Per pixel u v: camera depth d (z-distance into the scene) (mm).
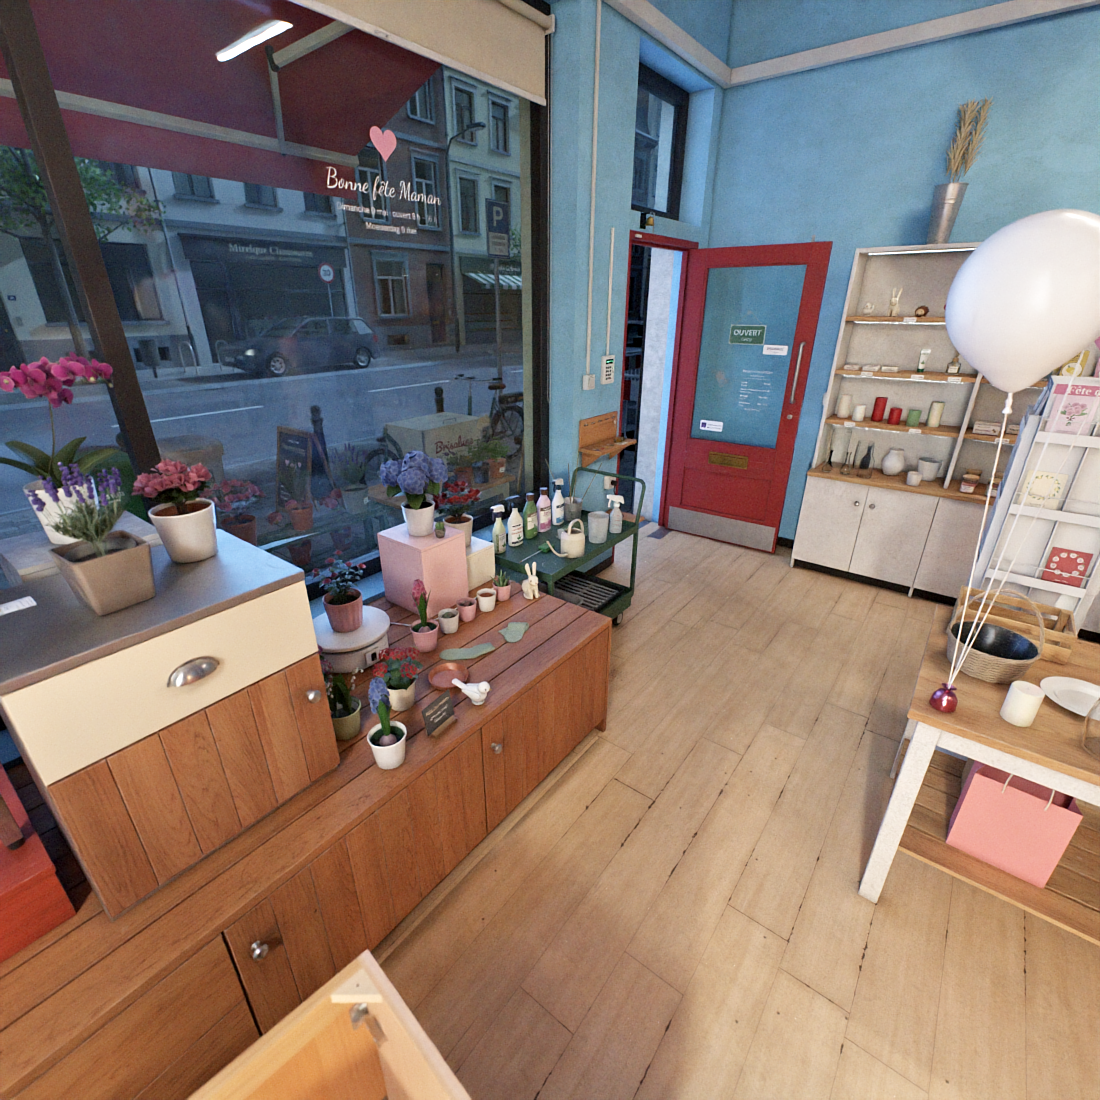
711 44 3485
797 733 2546
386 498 3253
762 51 3549
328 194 3735
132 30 2405
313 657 1389
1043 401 1881
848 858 1972
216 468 4141
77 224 1533
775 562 4226
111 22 2342
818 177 3583
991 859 1705
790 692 2814
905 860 1965
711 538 4619
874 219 3478
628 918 1781
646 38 2974
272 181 3449
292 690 1365
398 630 2236
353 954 1552
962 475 3617
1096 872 1687
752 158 3771
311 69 2902
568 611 2371
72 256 1547
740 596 3736
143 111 2852
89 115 2737
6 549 1368
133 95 2748
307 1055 847
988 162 3092
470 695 1798
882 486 3577
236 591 1206
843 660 3065
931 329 3473
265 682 1301
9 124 2539
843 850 2001
